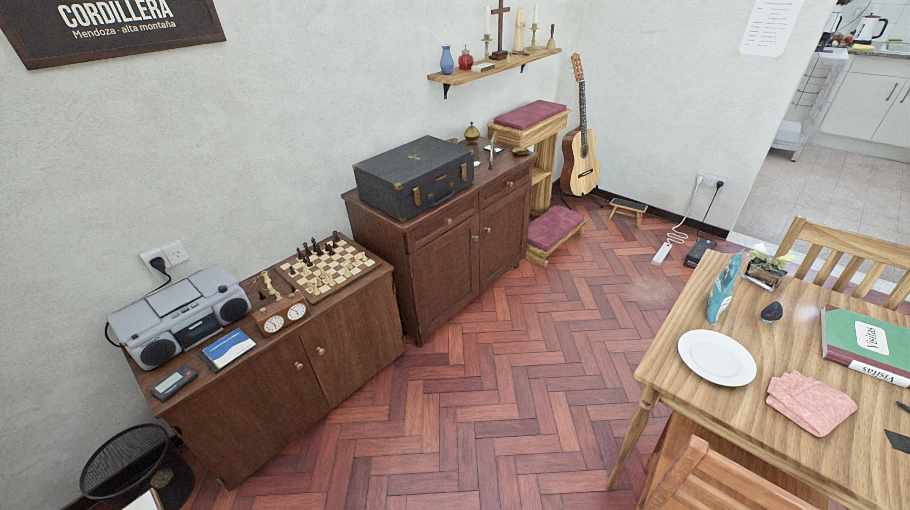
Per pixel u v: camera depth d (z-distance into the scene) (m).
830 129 3.819
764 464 1.137
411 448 1.662
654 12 2.430
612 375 1.916
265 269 1.671
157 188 1.283
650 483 1.117
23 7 0.932
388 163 1.656
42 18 0.960
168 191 1.309
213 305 1.343
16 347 1.176
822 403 0.946
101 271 1.258
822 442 0.903
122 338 1.197
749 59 2.227
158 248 1.337
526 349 2.058
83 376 1.335
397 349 1.929
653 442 1.650
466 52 1.925
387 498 1.511
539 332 2.147
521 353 2.038
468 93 2.185
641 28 2.517
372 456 1.643
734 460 1.149
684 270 2.518
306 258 1.633
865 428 0.925
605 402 1.803
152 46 1.126
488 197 1.959
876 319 1.153
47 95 1.025
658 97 2.636
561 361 1.990
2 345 1.150
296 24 1.400
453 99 2.117
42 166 1.069
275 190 1.580
